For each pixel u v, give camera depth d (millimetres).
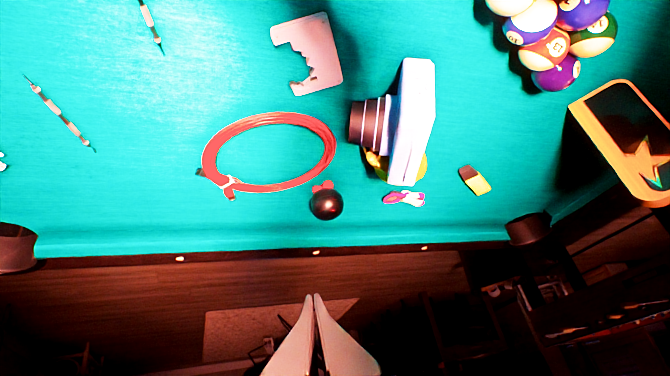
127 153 530
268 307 3750
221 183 600
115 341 3835
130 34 385
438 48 472
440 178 747
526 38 415
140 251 695
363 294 4016
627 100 560
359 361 156
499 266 2622
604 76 575
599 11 399
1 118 443
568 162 786
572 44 455
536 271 3422
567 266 3557
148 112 475
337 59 442
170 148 537
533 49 447
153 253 710
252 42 418
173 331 3906
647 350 4300
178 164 569
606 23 430
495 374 6264
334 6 400
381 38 444
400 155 457
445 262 3597
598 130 578
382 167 563
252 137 548
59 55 391
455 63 498
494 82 542
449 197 824
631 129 545
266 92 482
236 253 776
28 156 501
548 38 437
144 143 519
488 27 459
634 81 598
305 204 738
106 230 688
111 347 3993
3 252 677
